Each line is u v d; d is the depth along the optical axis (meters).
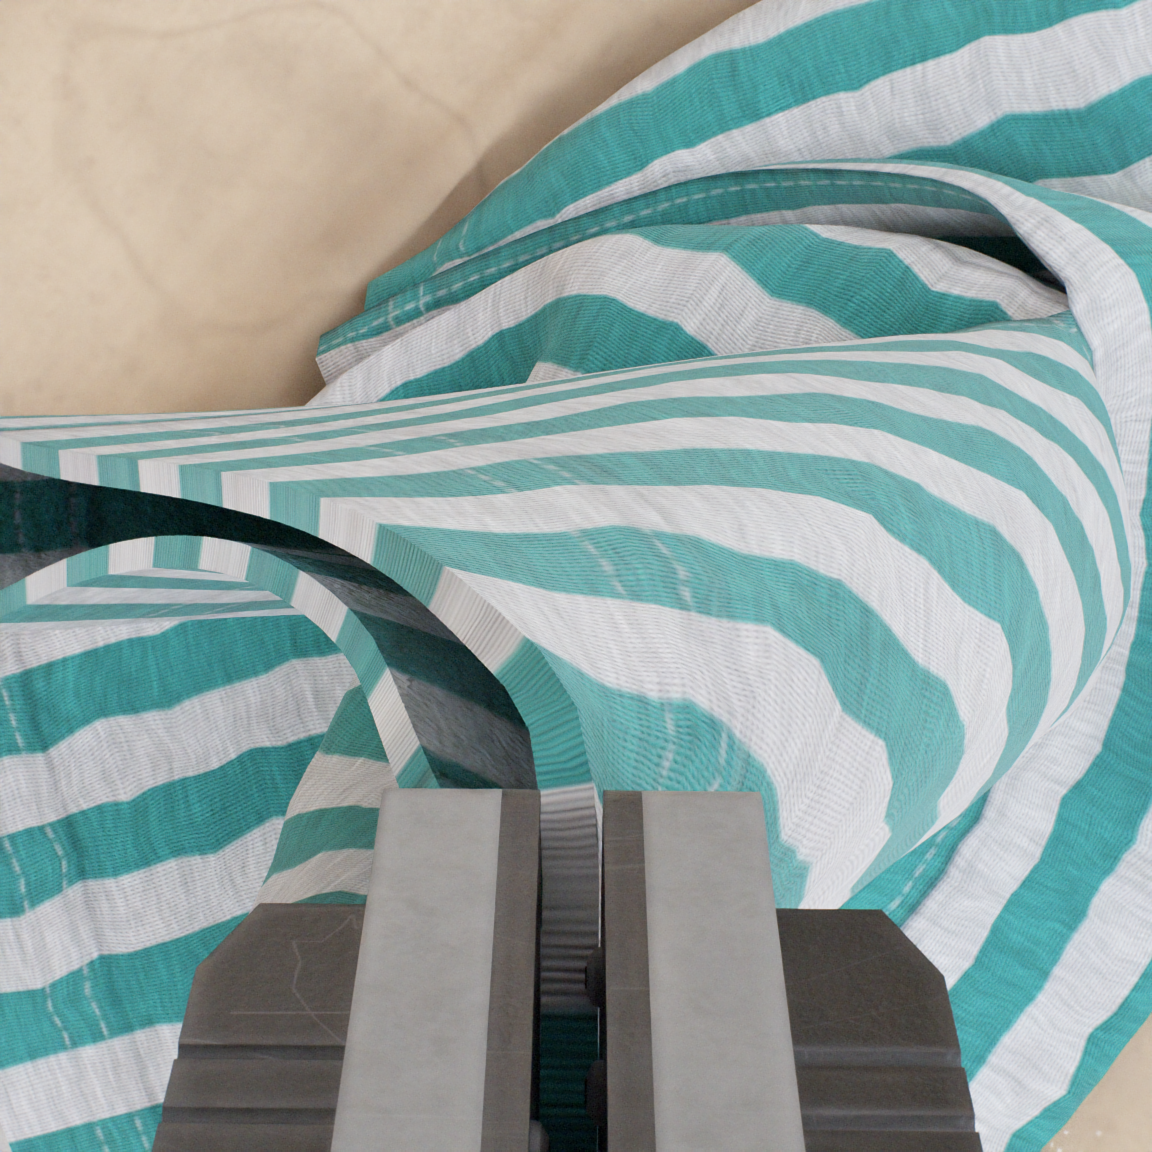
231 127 0.398
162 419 0.248
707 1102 0.092
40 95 0.399
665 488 0.172
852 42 0.356
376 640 0.160
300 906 0.111
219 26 0.399
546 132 0.398
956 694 0.188
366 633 0.162
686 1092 0.093
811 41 0.358
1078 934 0.377
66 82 0.399
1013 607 0.204
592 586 0.147
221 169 0.398
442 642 0.168
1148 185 0.352
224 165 0.398
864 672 0.168
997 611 0.200
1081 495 0.249
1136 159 0.349
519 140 0.398
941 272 0.330
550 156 0.375
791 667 0.154
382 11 0.398
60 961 0.370
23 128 0.399
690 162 0.366
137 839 0.370
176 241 0.398
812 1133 0.097
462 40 0.398
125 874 0.370
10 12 0.399
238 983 0.106
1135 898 0.374
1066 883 0.378
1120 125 0.346
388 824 0.109
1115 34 0.341
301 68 0.398
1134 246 0.324
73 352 0.398
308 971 0.107
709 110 0.363
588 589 0.146
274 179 0.398
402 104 0.398
